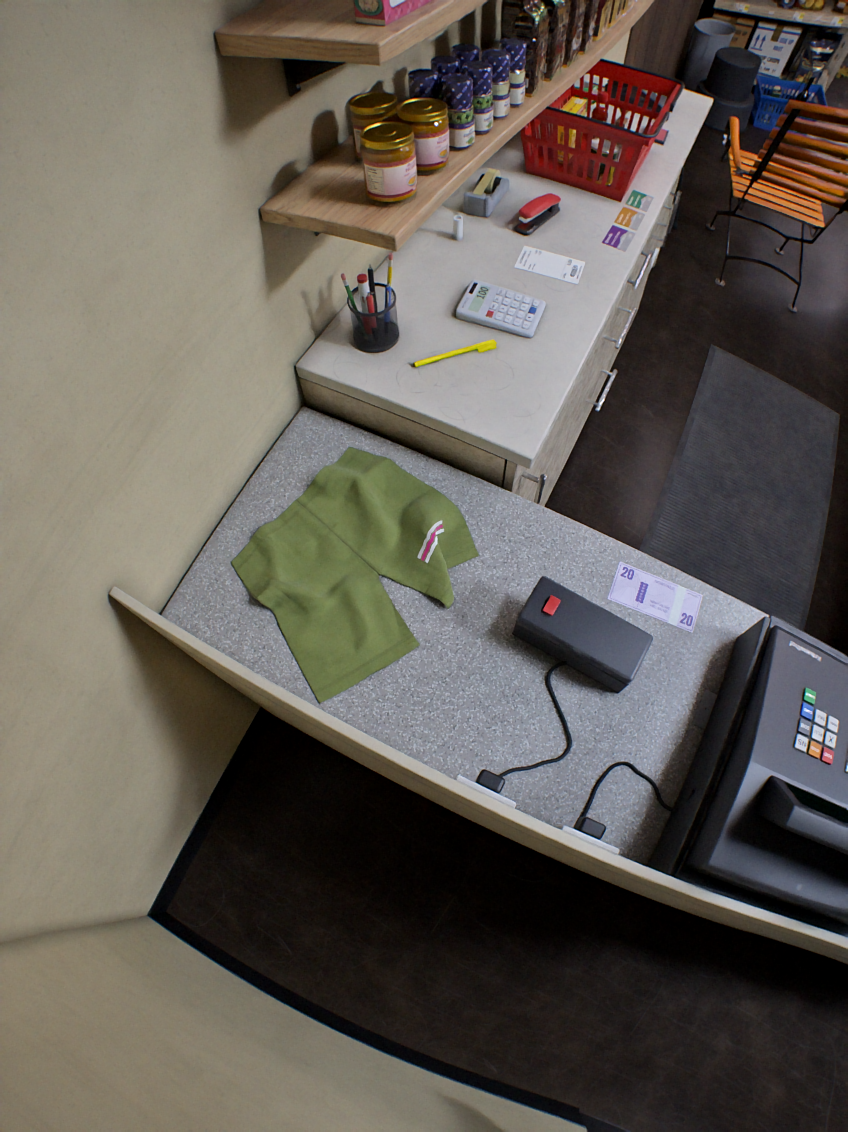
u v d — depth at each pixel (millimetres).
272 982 1443
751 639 877
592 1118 1241
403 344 1068
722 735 813
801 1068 1263
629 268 1145
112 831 1113
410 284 1128
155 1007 944
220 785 1588
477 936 1500
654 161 1331
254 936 1503
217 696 1364
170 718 1192
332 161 790
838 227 2613
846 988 1335
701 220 2539
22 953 822
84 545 763
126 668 976
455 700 941
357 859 1587
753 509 1931
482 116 775
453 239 1179
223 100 562
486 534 1039
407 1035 1388
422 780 830
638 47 2006
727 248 2225
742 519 1918
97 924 1159
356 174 770
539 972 1451
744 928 1205
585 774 894
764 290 2350
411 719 932
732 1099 1245
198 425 892
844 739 732
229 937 1499
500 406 1013
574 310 1095
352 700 945
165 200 591
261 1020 1162
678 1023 1352
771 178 1764
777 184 1783
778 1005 1338
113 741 1014
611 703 931
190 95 517
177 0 444
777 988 1359
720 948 1434
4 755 727
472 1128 996
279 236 832
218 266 749
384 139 635
